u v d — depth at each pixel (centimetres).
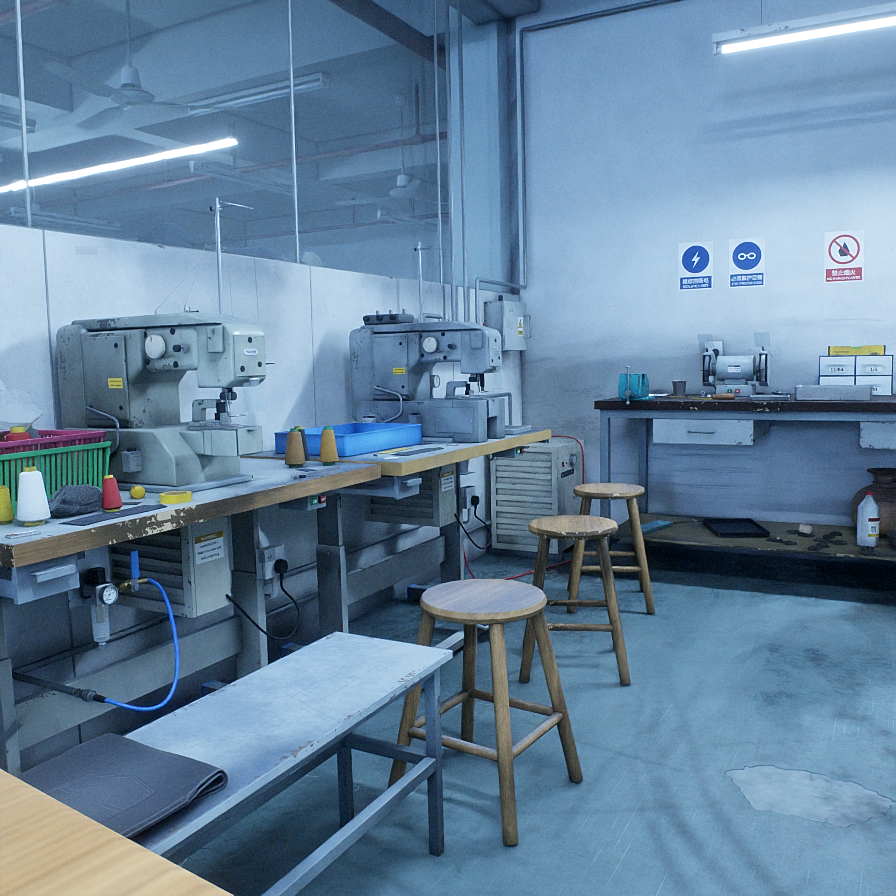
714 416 368.8
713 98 425.2
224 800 116.2
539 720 244.5
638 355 457.7
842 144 399.3
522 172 473.3
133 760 122.7
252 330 196.0
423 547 342.0
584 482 479.9
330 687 156.8
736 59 417.9
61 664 223.3
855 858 171.6
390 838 184.9
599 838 182.8
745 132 419.7
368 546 347.1
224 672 279.2
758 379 394.4
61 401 214.4
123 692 211.8
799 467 424.0
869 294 400.6
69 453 181.2
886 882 163.1
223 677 278.9
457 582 210.4
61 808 13.7
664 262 445.8
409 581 384.9
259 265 288.9
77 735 228.2
